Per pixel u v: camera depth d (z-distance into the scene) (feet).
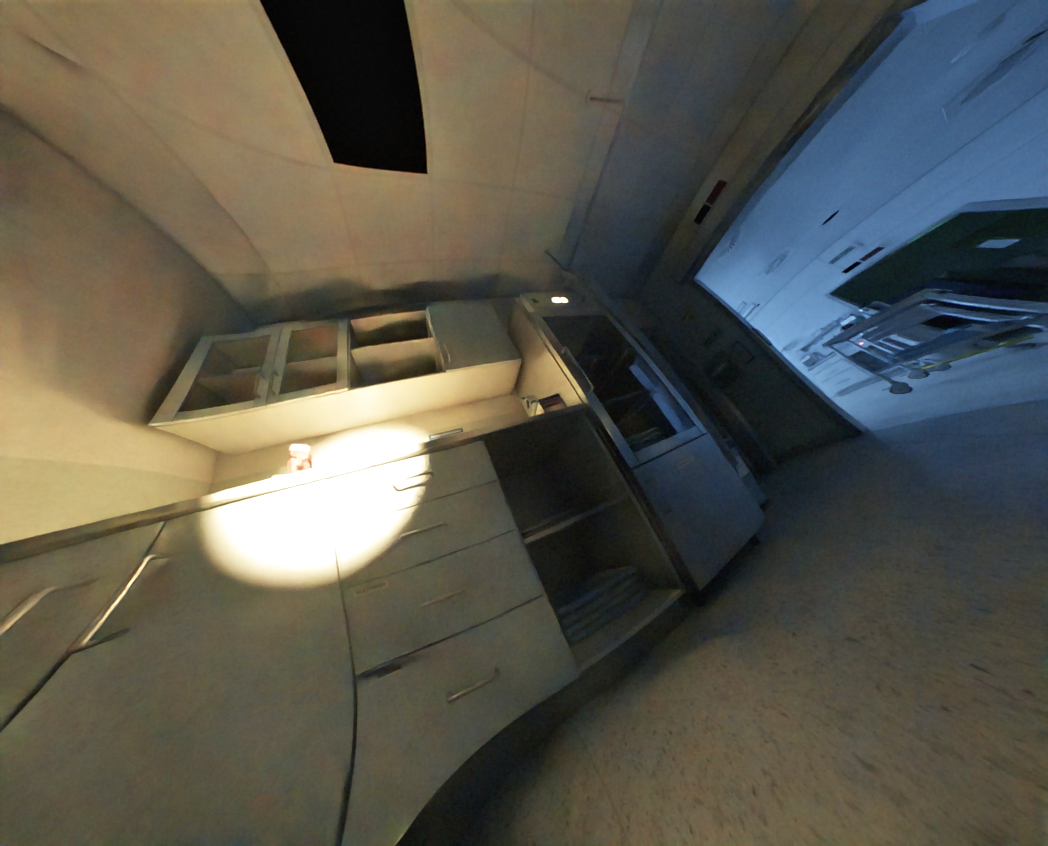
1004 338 12.747
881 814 0.971
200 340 3.509
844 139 8.445
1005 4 7.743
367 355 4.446
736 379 7.605
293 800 1.223
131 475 2.626
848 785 1.017
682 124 5.156
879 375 7.586
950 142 11.287
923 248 16.315
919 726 1.100
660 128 5.057
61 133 3.191
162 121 3.177
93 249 3.038
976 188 11.791
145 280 3.306
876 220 13.194
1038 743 1.063
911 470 2.871
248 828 1.191
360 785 1.262
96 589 1.485
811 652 1.387
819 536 2.371
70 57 2.956
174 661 1.371
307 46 3.041
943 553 1.745
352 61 3.161
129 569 1.536
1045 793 0.989
